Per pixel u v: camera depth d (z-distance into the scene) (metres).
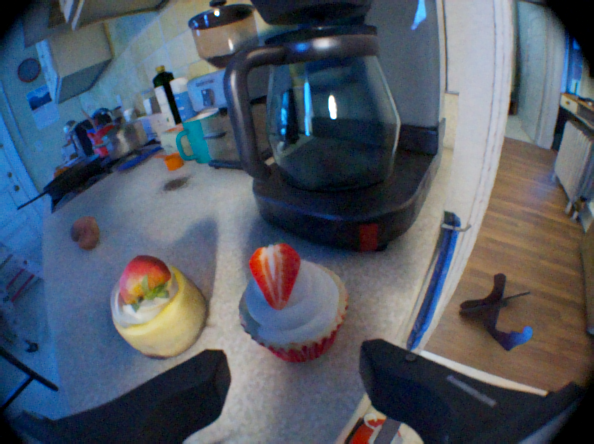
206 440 0.113
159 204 0.385
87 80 1.144
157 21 0.601
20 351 1.095
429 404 0.055
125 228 0.345
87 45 0.784
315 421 0.117
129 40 0.751
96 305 0.219
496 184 1.746
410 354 0.076
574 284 0.819
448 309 1.027
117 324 0.151
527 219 1.332
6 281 1.500
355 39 0.147
